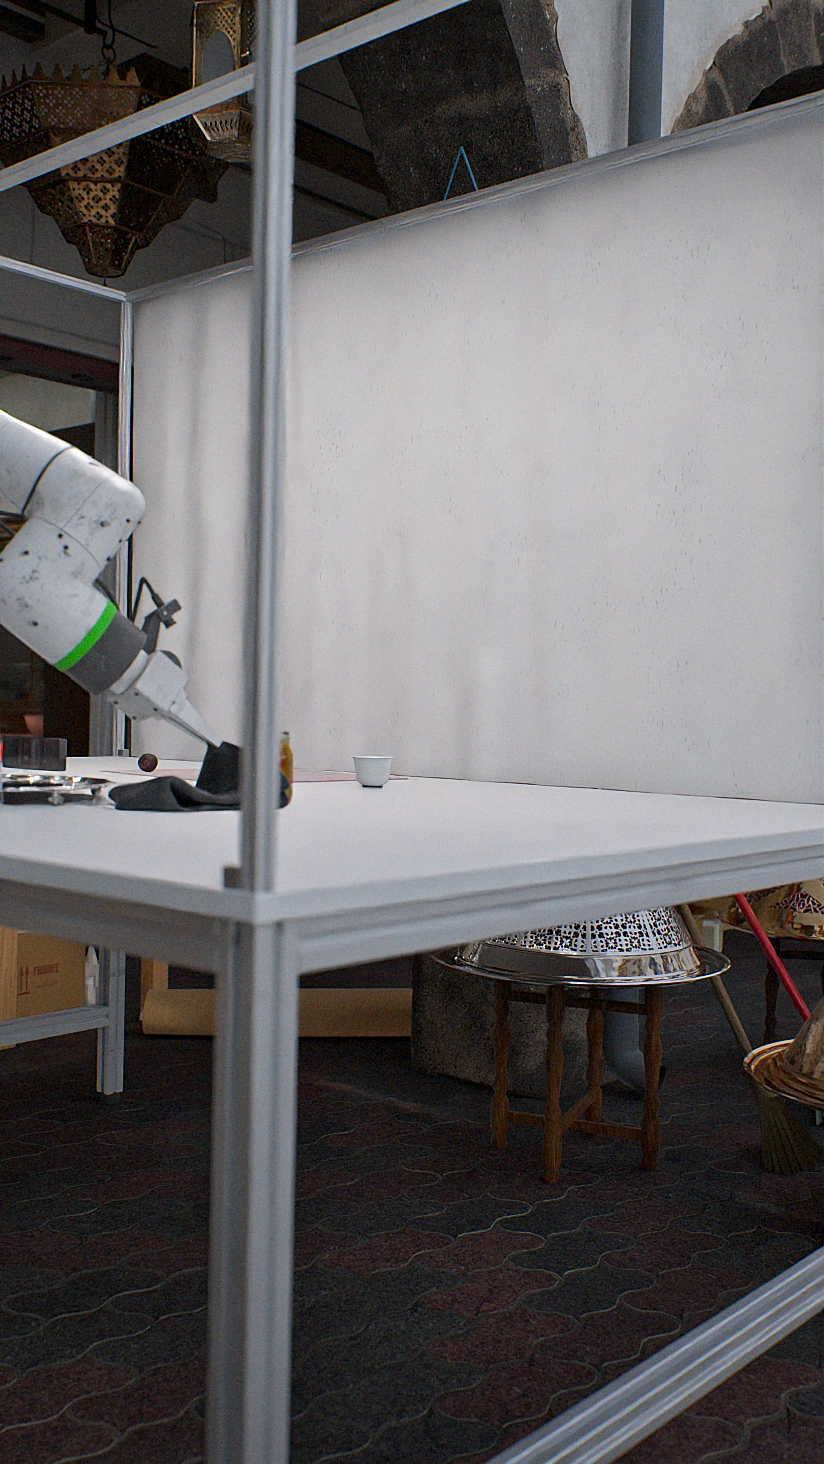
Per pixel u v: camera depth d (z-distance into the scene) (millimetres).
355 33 1910
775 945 3550
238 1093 1017
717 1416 1822
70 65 4895
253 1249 997
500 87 3093
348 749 2741
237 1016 1015
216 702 3010
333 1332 2036
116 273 3735
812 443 2100
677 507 2245
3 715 8524
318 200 5885
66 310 4971
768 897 3419
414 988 3501
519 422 2480
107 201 3583
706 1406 1846
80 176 3528
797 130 2115
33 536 1621
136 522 1692
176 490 3097
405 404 2647
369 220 6120
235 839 1356
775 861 1598
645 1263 2317
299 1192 2615
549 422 2416
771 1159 2820
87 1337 2003
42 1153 2809
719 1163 2836
